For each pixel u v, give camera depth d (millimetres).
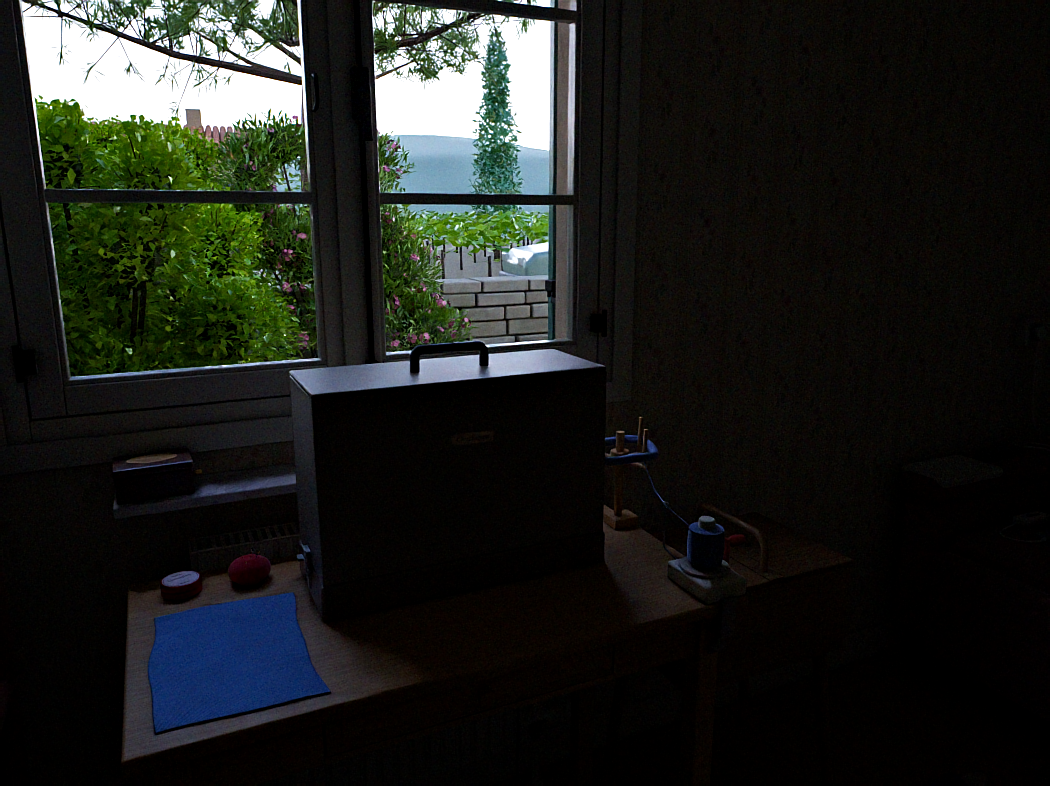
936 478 2152
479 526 1253
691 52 1729
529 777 1899
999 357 2417
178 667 1054
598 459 1328
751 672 1615
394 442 1162
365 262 1483
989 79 2155
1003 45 2153
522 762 1901
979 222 2254
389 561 1196
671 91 1727
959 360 2336
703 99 1767
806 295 2019
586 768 1736
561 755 1950
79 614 1408
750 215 1889
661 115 1728
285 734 954
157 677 1029
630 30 1641
